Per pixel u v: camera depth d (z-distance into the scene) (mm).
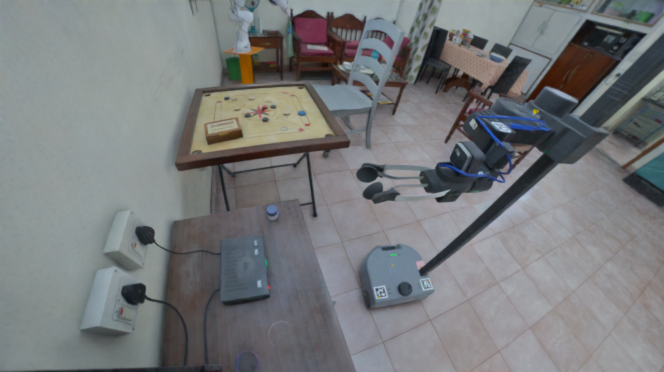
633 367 915
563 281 1267
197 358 439
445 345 970
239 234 676
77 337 255
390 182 1726
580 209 1837
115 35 452
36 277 219
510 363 921
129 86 507
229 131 818
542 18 3232
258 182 1566
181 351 442
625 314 1129
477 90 3969
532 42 3484
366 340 966
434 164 1974
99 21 394
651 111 3489
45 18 266
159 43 726
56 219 263
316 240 1311
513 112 456
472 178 369
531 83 3697
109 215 381
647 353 967
